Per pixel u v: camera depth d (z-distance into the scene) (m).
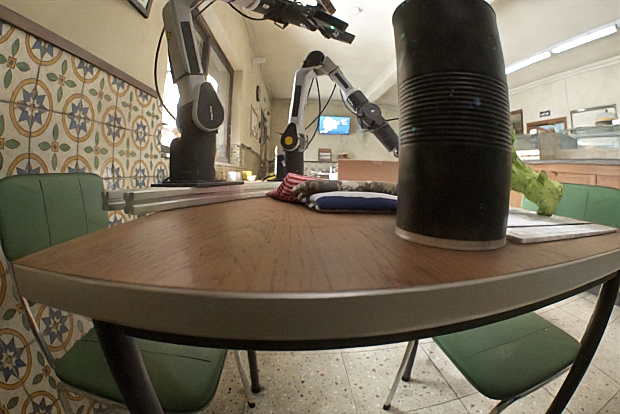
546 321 0.465
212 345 0.145
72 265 0.106
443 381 0.829
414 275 0.119
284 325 0.103
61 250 0.127
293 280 0.115
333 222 0.267
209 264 0.131
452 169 0.156
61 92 0.471
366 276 0.120
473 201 0.153
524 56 2.699
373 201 0.330
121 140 0.829
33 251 0.306
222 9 1.804
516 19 1.932
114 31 0.631
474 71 0.139
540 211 0.301
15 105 0.316
